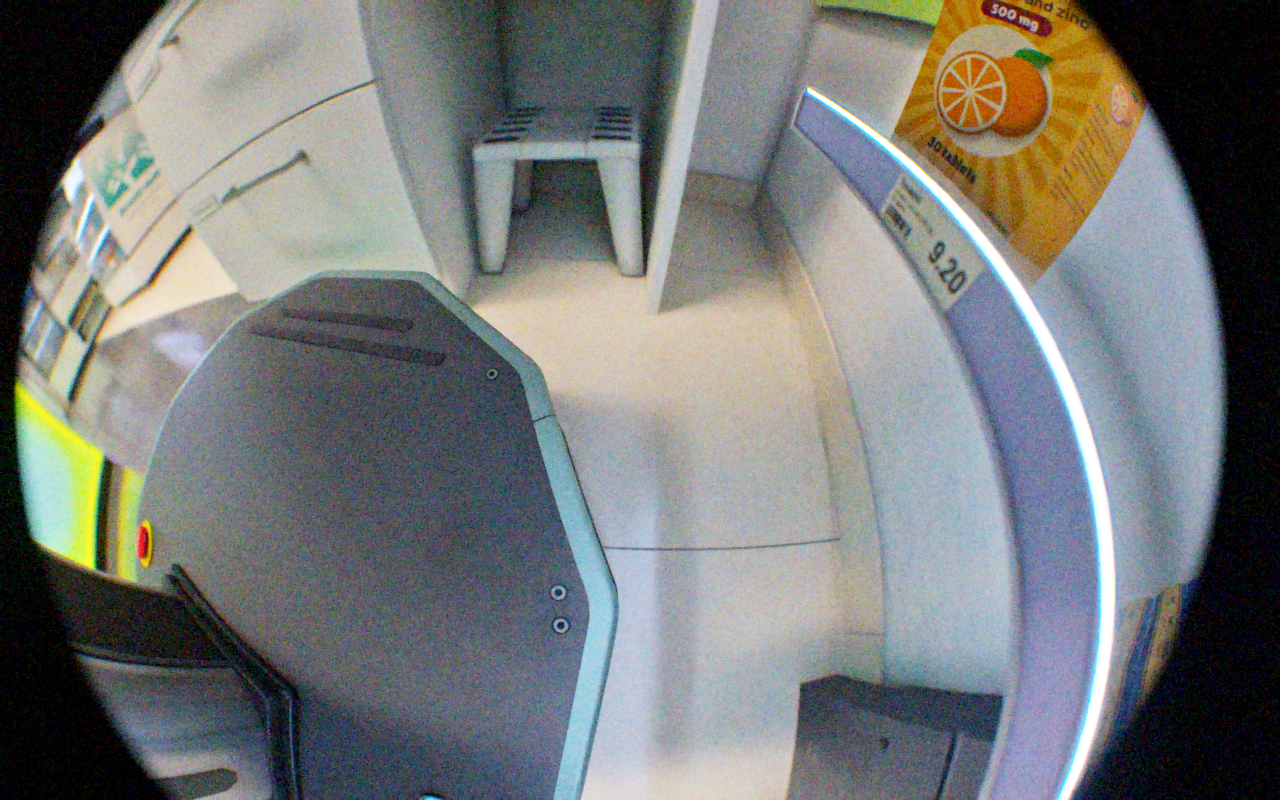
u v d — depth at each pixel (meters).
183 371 0.443
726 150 0.643
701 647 0.336
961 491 0.220
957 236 0.057
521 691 0.115
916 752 0.105
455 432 0.172
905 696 0.179
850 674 0.293
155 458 0.122
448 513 0.152
